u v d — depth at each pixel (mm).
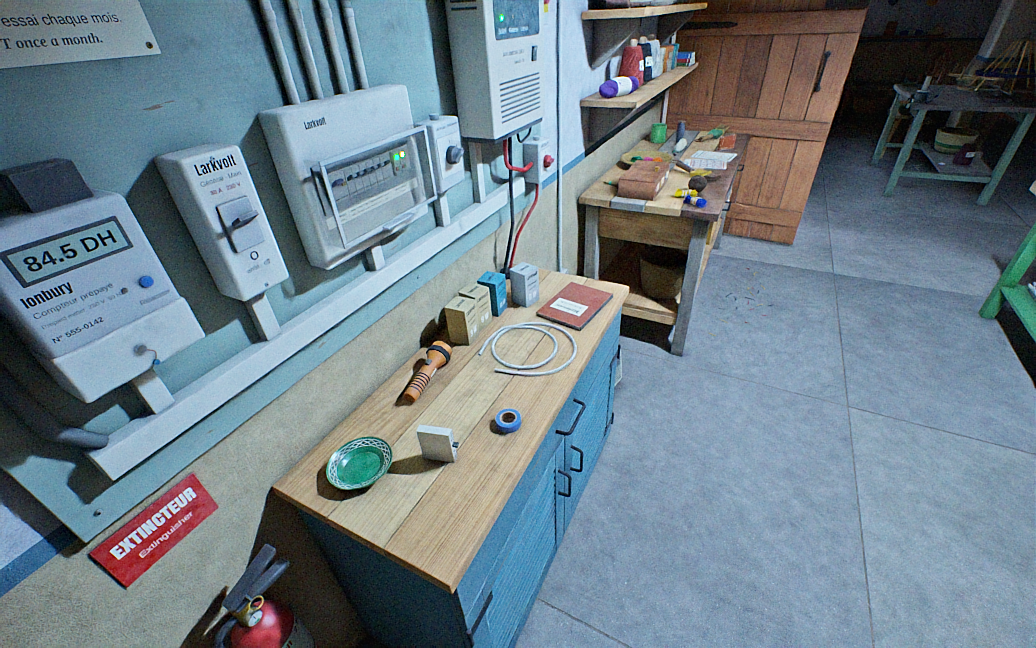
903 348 2262
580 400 1262
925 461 1718
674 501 1627
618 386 2131
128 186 568
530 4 1098
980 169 3692
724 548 1480
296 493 872
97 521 620
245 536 865
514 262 1648
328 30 750
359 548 904
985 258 2968
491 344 1234
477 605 886
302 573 1026
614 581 1411
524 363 1162
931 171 4418
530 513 1073
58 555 605
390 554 770
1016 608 1301
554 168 1780
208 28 607
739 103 2967
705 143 2706
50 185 467
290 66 719
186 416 666
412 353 1215
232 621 782
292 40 713
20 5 455
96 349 515
